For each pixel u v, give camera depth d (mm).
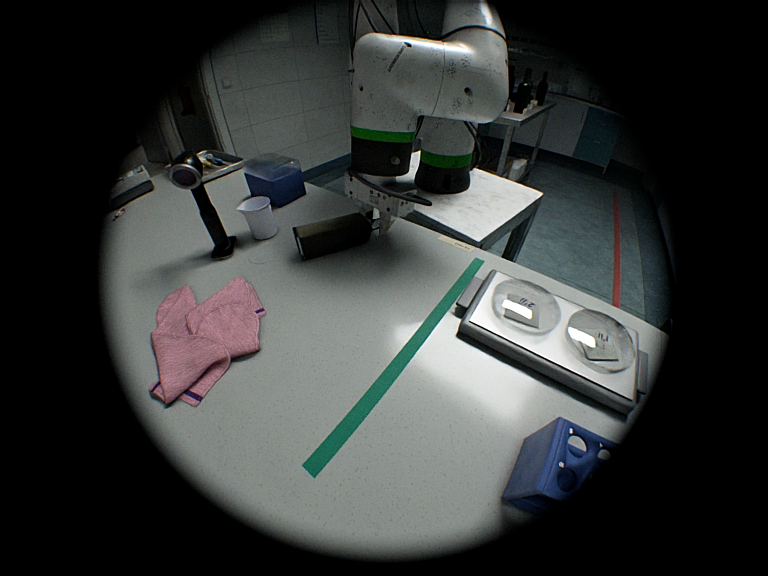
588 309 340
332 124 2803
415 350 320
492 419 258
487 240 532
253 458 228
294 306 373
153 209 615
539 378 289
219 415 257
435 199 624
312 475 220
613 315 354
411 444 242
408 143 376
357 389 284
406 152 383
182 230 531
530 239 2031
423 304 375
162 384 258
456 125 540
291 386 285
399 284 406
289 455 232
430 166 624
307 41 2102
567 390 276
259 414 260
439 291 395
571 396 270
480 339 321
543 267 1778
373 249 473
